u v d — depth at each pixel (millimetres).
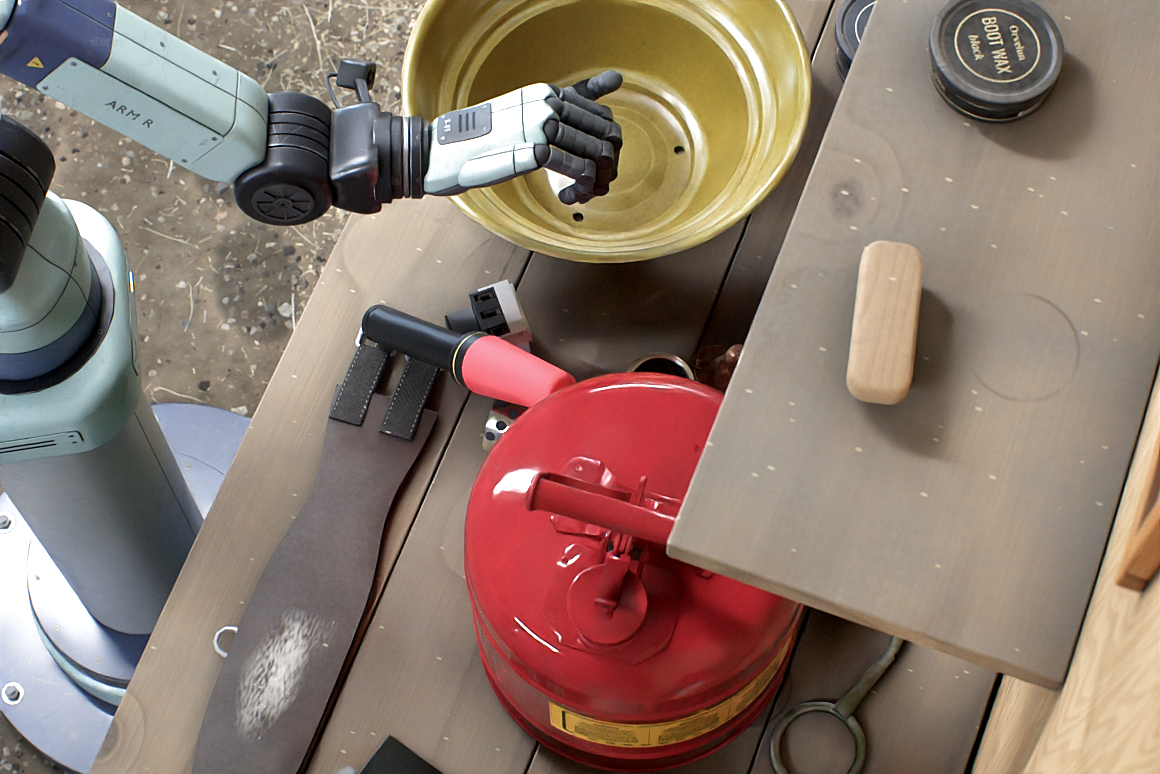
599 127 1535
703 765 1586
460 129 1526
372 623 1636
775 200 1781
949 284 1257
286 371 1724
